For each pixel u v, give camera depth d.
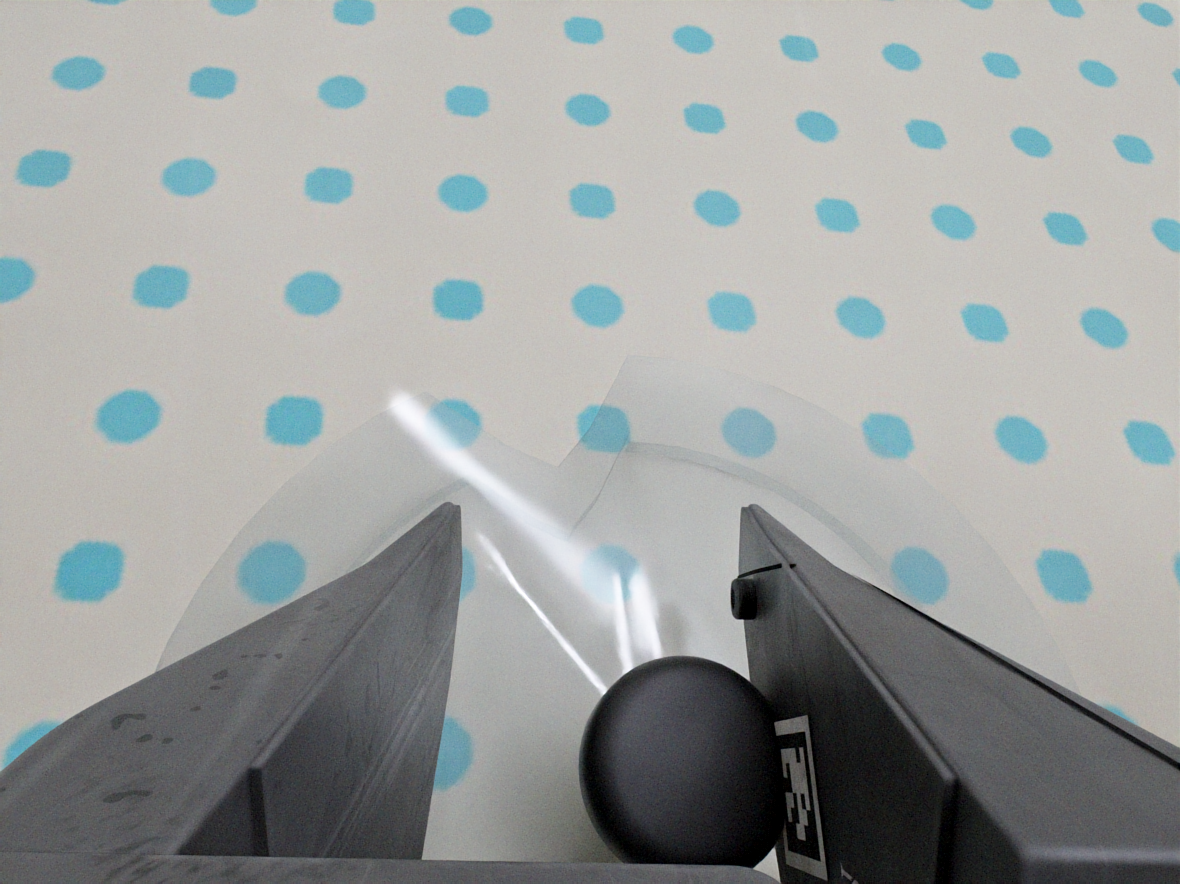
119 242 0.173
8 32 0.197
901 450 0.172
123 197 0.178
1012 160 0.218
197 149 0.187
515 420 0.164
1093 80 0.238
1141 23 0.254
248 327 0.167
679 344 0.178
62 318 0.163
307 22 0.210
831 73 0.225
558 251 0.186
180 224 0.177
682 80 0.217
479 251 0.183
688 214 0.195
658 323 0.180
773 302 0.186
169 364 0.161
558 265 0.184
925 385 0.180
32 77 0.191
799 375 0.178
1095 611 0.160
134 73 0.195
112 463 0.150
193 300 0.168
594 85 0.212
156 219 0.177
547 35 0.219
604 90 0.212
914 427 0.175
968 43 0.239
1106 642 0.157
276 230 0.179
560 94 0.209
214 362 0.162
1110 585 0.163
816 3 0.239
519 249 0.184
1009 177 0.214
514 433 0.163
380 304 0.173
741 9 0.234
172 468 0.151
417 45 0.211
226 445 0.155
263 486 0.152
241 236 0.177
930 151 0.216
